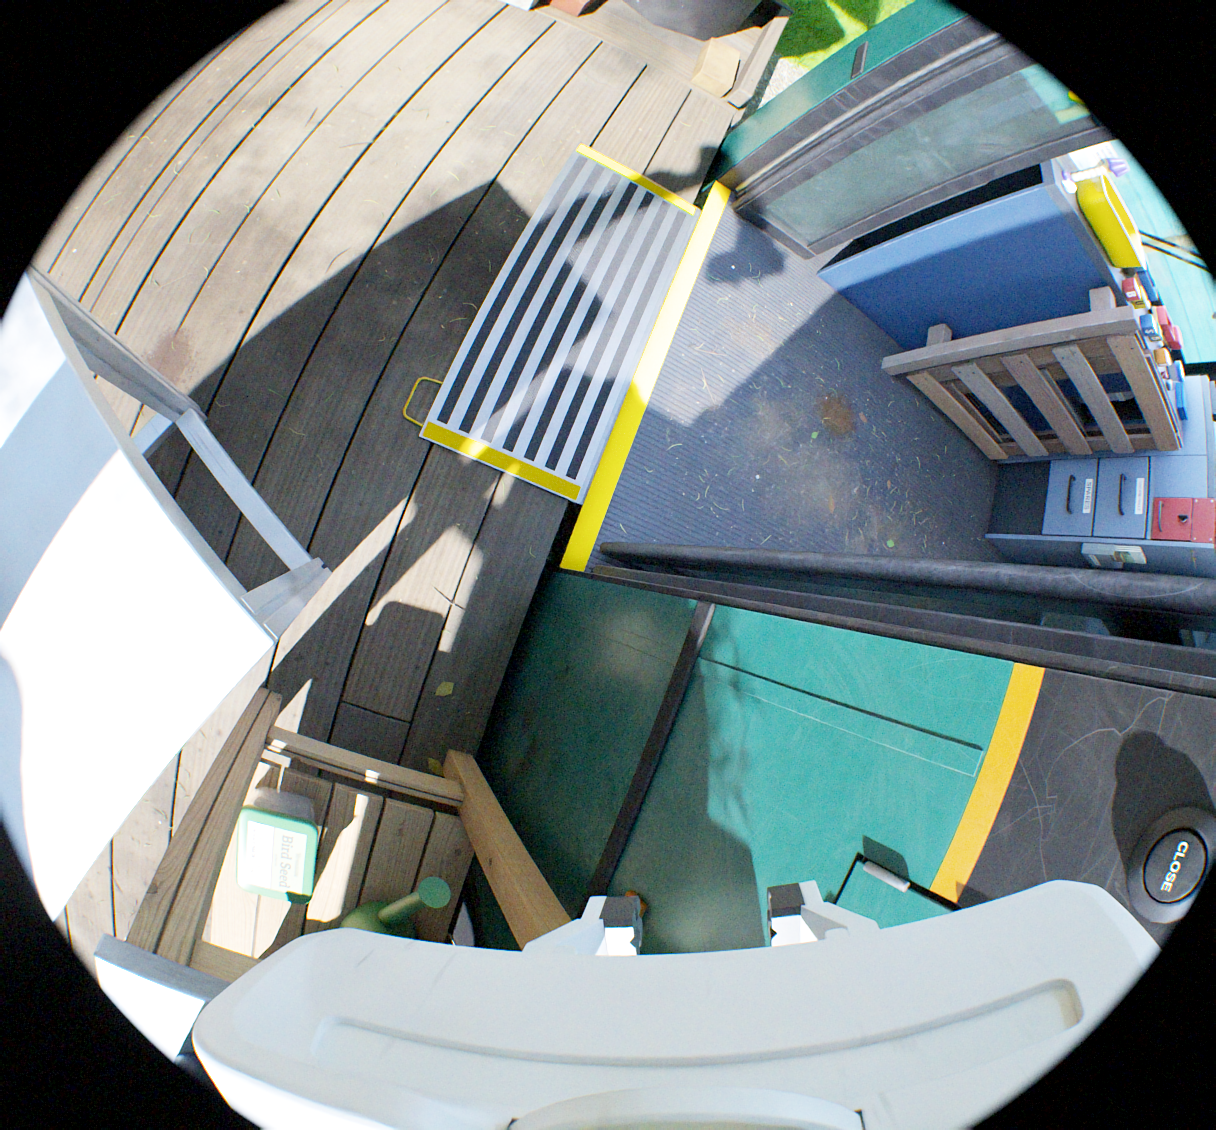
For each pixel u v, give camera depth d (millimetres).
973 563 430
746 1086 66
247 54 722
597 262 1127
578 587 1020
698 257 1228
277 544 808
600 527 1176
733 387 1285
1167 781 190
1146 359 885
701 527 1270
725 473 1288
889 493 1518
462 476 1058
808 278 1368
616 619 848
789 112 983
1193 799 170
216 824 448
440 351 1022
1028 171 861
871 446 1479
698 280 1233
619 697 758
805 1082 63
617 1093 55
